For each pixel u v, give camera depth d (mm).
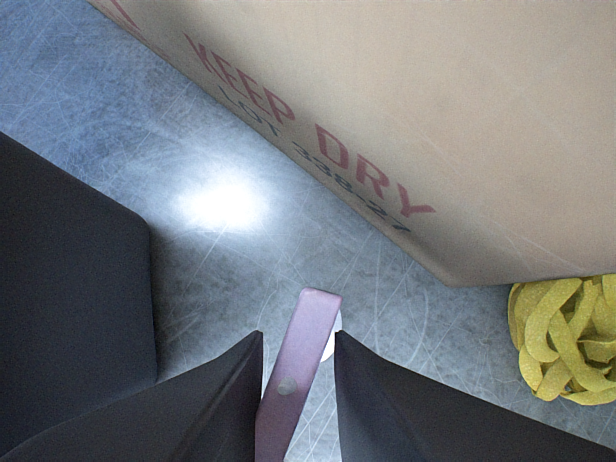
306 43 62
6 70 212
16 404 74
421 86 50
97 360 113
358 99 67
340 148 99
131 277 148
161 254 173
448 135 56
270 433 79
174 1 87
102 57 202
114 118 191
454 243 98
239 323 163
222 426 52
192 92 188
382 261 161
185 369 162
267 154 177
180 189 178
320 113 87
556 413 140
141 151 185
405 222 116
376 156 85
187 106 187
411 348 153
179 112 187
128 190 182
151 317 161
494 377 146
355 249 164
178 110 187
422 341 153
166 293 169
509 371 146
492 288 154
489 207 66
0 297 75
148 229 171
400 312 156
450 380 148
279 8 58
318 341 82
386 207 117
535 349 122
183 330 165
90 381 106
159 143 185
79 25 210
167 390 54
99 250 125
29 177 89
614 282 116
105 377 115
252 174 176
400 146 72
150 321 159
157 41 150
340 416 84
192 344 164
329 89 72
